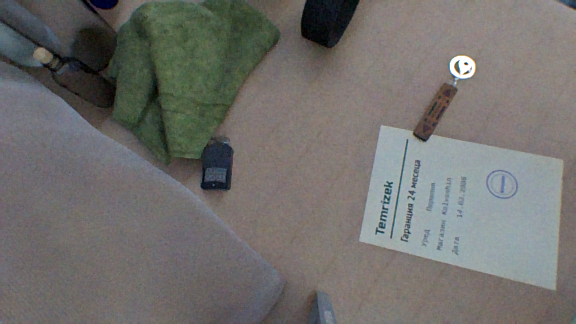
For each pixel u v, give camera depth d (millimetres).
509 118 337
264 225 338
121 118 368
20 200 176
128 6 426
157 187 244
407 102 353
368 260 318
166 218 232
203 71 364
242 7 381
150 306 177
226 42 387
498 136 334
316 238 329
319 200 338
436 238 315
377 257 318
